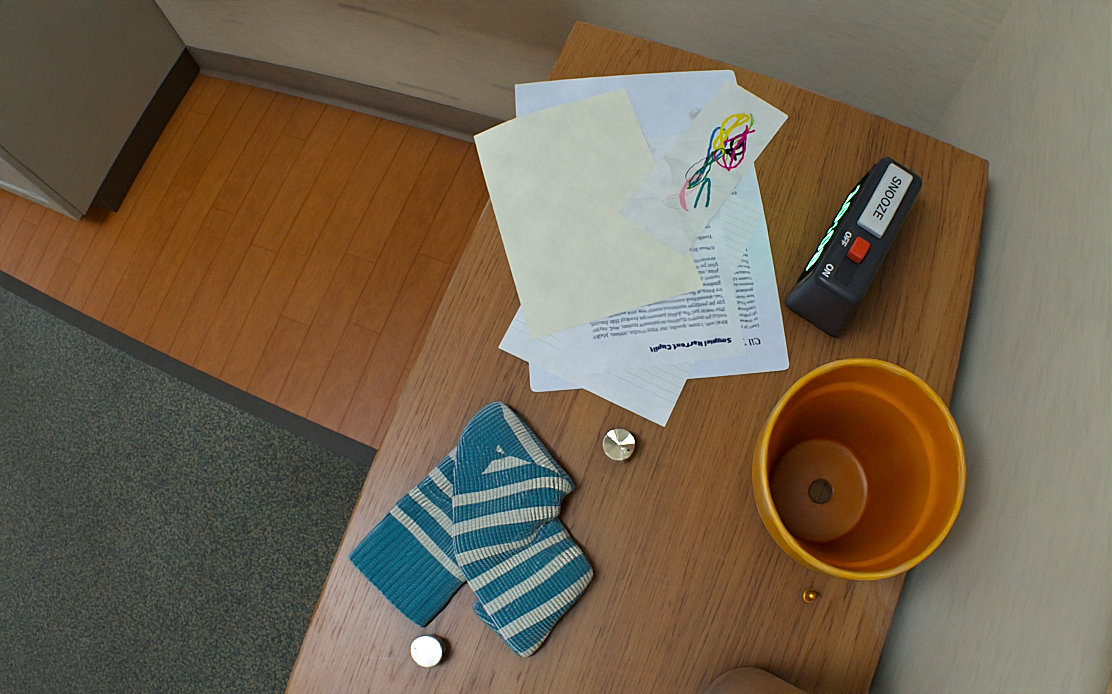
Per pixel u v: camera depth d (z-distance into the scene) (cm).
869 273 55.1
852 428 55.6
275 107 167.5
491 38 126.0
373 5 126.8
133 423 145.6
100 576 136.0
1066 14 57.8
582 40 71.2
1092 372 41.0
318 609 56.5
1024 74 67.7
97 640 132.0
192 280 155.1
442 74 142.5
